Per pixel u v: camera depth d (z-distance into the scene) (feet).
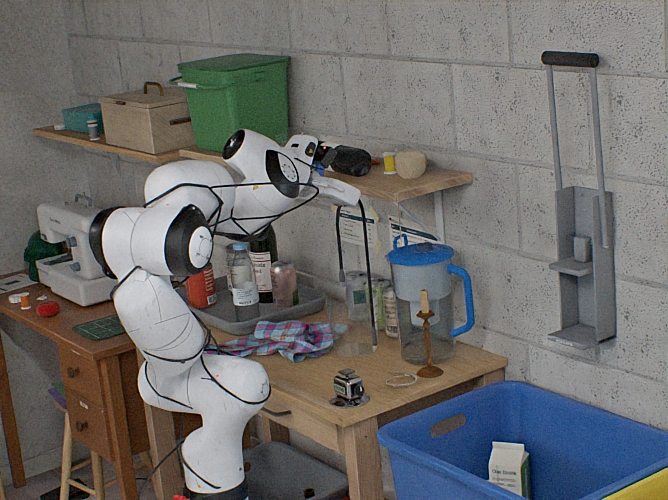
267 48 10.883
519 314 9.003
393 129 9.686
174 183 6.971
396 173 9.261
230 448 7.564
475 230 9.188
